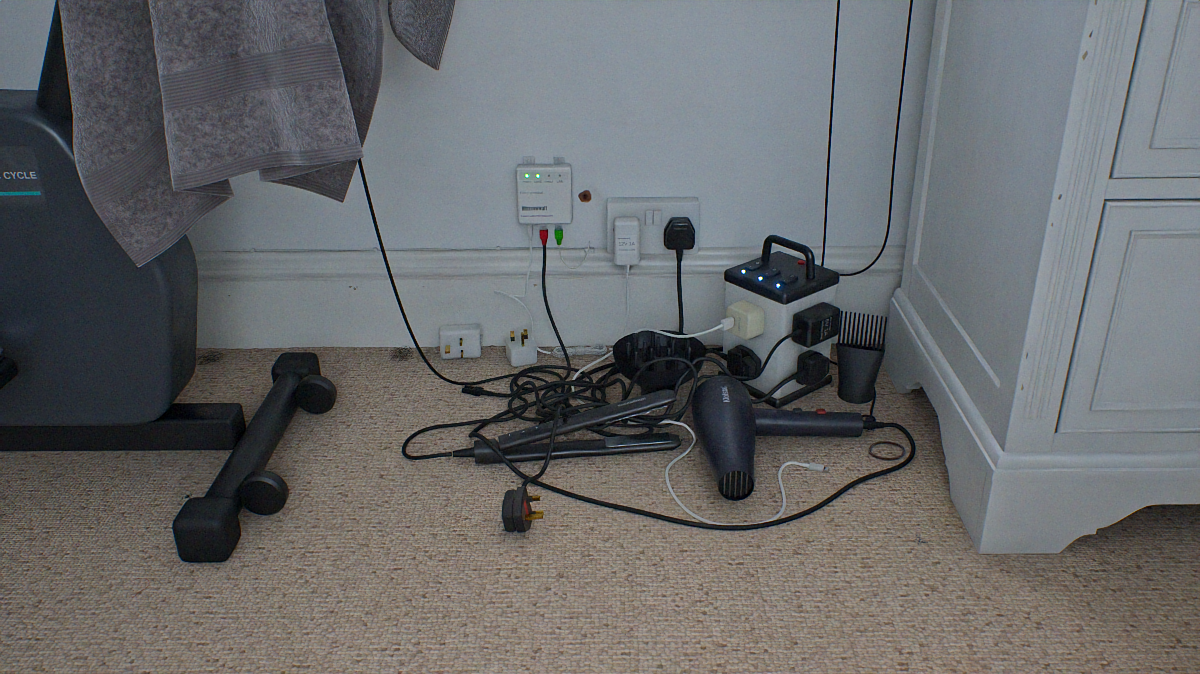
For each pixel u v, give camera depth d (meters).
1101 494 1.176
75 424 1.329
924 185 1.469
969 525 1.246
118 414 1.319
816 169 1.600
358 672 1.056
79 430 1.362
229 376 1.641
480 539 1.253
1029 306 1.089
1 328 1.266
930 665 1.055
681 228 1.579
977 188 1.267
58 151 1.165
